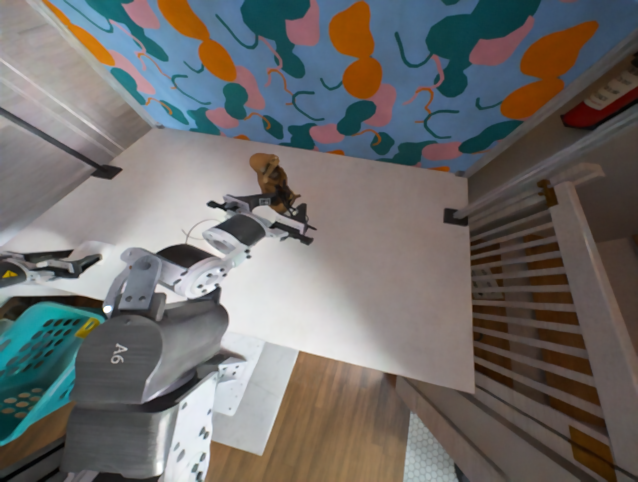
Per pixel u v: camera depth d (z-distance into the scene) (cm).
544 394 69.4
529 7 27.3
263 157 35.1
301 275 43.7
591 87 54.5
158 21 38.6
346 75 40.7
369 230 49.8
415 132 49.9
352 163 61.8
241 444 49.9
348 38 34.8
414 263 45.6
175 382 15.2
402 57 35.8
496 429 47.1
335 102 46.8
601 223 76.6
